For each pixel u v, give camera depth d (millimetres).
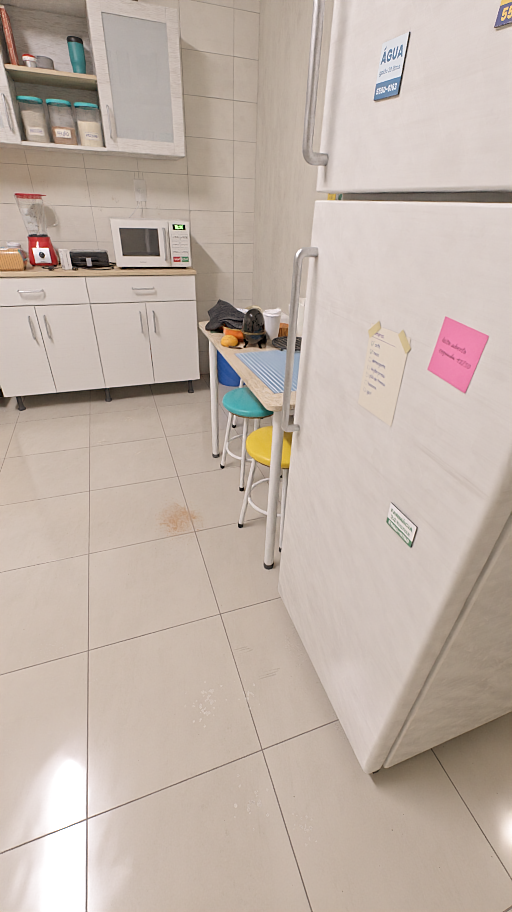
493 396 475
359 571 848
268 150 2505
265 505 1958
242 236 2938
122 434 2494
